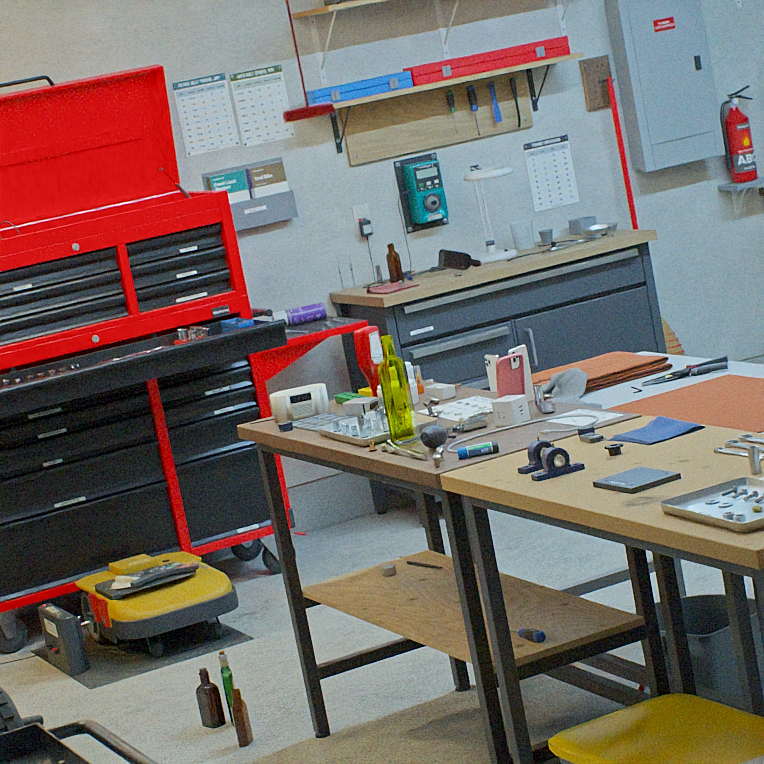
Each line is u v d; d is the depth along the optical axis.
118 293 7.772
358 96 8.403
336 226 8.583
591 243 8.562
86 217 8.078
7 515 7.578
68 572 7.686
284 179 8.450
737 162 9.205
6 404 7.115
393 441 5.225
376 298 8.189
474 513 4.863
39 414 7.593
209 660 7.099
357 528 8.544
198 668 7.032
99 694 6.953
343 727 6.168
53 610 7.307
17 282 7.554
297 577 6.048
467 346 8.352
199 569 7.451
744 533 3.920
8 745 3.711
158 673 7.062
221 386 7.871
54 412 7.612
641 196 9.146
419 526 8.381
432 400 5.749
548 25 8.908
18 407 7.132
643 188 9.148
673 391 5.825
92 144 8.089
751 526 3.912
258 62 8.400
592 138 9.030
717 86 9.262
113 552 7.750
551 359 8.508
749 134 9.198
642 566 5.196
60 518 7.660
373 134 8.599
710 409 5.509
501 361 5.313
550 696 6.094
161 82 8.110
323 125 8.530
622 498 4.351
